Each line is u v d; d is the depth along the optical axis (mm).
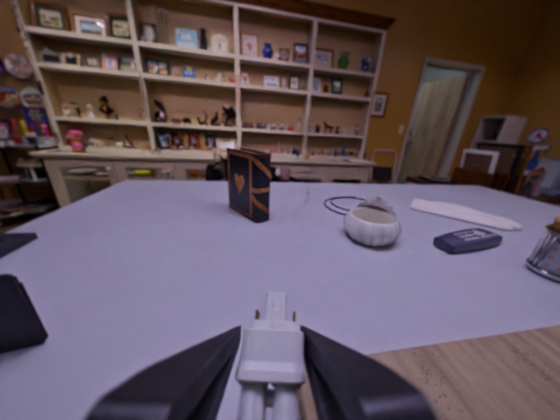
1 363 174
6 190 2333
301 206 572
